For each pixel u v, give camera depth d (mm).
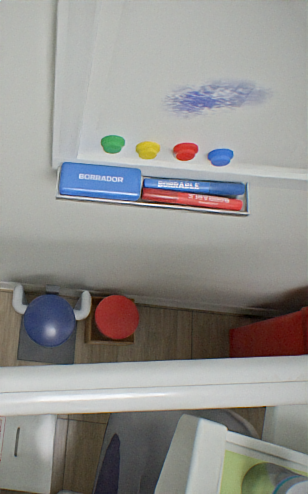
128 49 383
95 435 1599
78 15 342
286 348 1246
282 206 702
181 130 499
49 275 1449
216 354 1667
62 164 586
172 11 339
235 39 359
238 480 530
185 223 827
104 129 515
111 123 501
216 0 325
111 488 1025
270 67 386
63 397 509
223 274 1178
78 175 578
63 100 454
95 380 513
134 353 1674
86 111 483
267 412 662
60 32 362
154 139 524
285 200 679
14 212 874
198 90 427
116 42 377
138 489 1023
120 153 567
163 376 514
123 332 1410
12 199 804
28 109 513
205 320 1702
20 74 452
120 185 573
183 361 537
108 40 376
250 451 538
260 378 510
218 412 1115
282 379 509
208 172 574
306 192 644
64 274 1407
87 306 1244
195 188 583
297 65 380
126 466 1046
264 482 486
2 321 1716
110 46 382
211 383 509
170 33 360
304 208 700
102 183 575
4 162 657
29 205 825
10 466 1469
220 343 1677
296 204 689
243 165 562
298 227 784
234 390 507
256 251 948
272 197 674
